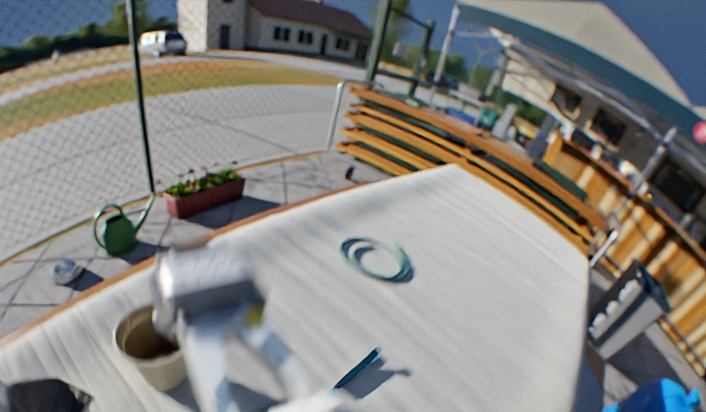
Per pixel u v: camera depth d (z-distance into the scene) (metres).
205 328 0.173
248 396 0.396
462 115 3.093
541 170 1.335
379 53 2.168
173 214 1.957
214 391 0.155
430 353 0.456
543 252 0.737
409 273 0.564
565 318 0.551
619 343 1.448
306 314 0.479
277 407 0.158
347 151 2.344
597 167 2.025
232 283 0.178
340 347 0.448
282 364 0.166
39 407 0.333
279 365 0.166
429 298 0.529
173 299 0.166
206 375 0.159
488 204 0.867
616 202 2.043
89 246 1.772
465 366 0.448
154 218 1.957
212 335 0.172
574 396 0.426
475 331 0.494
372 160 2.228
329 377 0.419
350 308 0.494
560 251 0.777
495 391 0.426
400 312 0.500
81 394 0.378
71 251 1.743
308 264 0.547
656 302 1.084
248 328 0.177
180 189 1.849
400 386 0.419
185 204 1.881
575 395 0.429
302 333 0.458
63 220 1.809
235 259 0.192
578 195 1.229
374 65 2.275
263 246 0.559
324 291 0.511
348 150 2.330
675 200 2.014
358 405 0.399
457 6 1.839
